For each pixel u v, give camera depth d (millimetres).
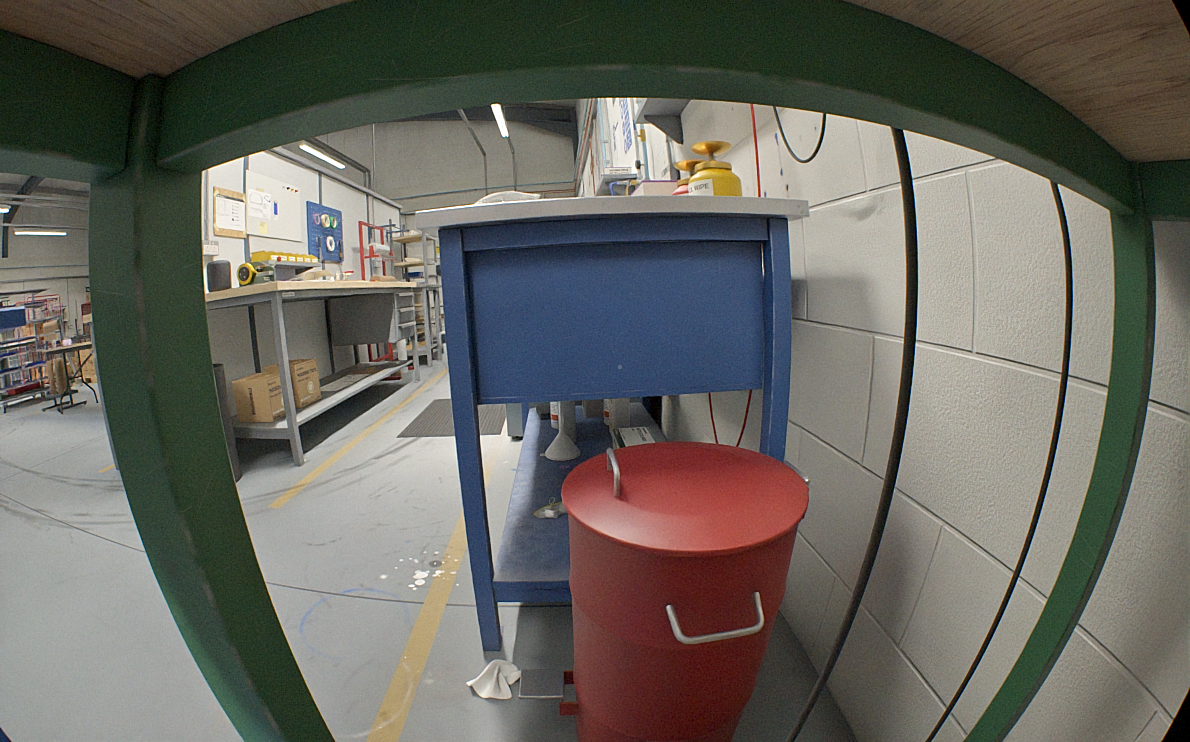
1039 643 146
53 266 6779
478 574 836
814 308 767
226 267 2003
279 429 2016
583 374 798
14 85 54
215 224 2212
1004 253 291
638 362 787
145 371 127
